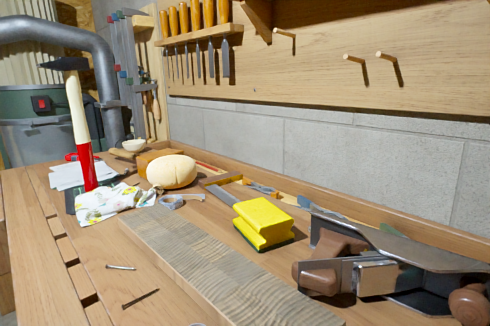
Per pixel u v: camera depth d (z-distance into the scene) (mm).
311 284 337
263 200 531
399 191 573
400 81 515
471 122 463
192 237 460
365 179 624
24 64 1334
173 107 1233
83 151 677
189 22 982
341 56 590
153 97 1320
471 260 321
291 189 764
